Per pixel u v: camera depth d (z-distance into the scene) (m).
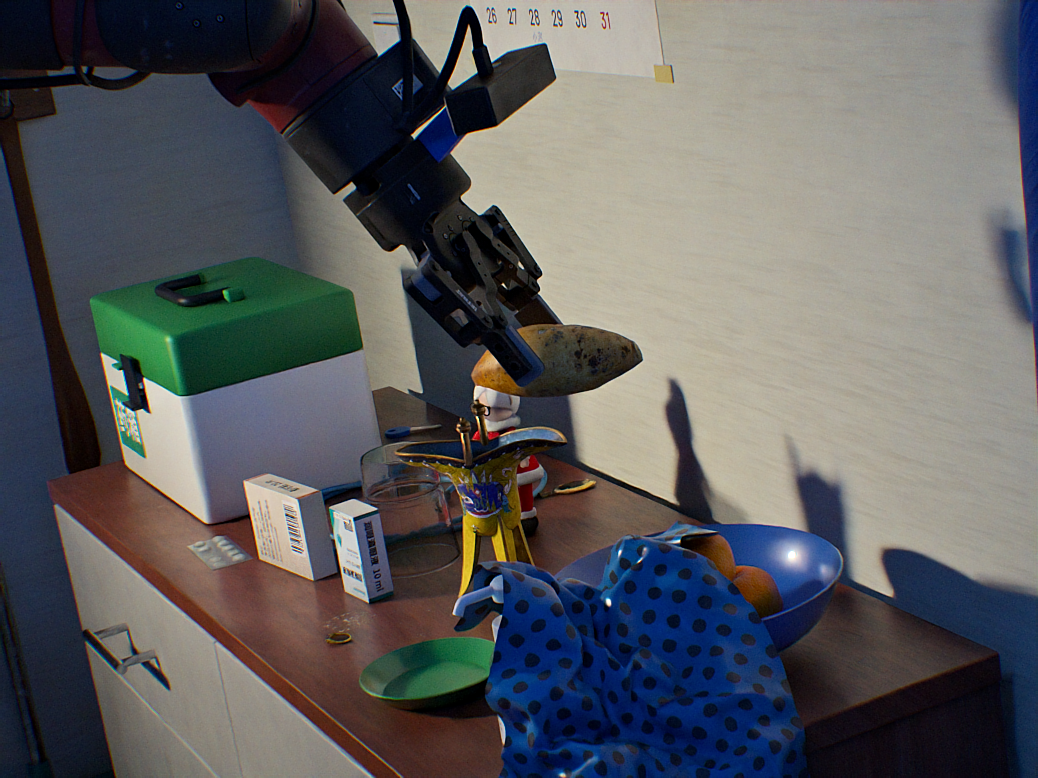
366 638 1.733
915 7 1.449
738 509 1.854
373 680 1.620
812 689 1.505
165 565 1.992
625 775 1.382
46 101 2.547
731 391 1.811
